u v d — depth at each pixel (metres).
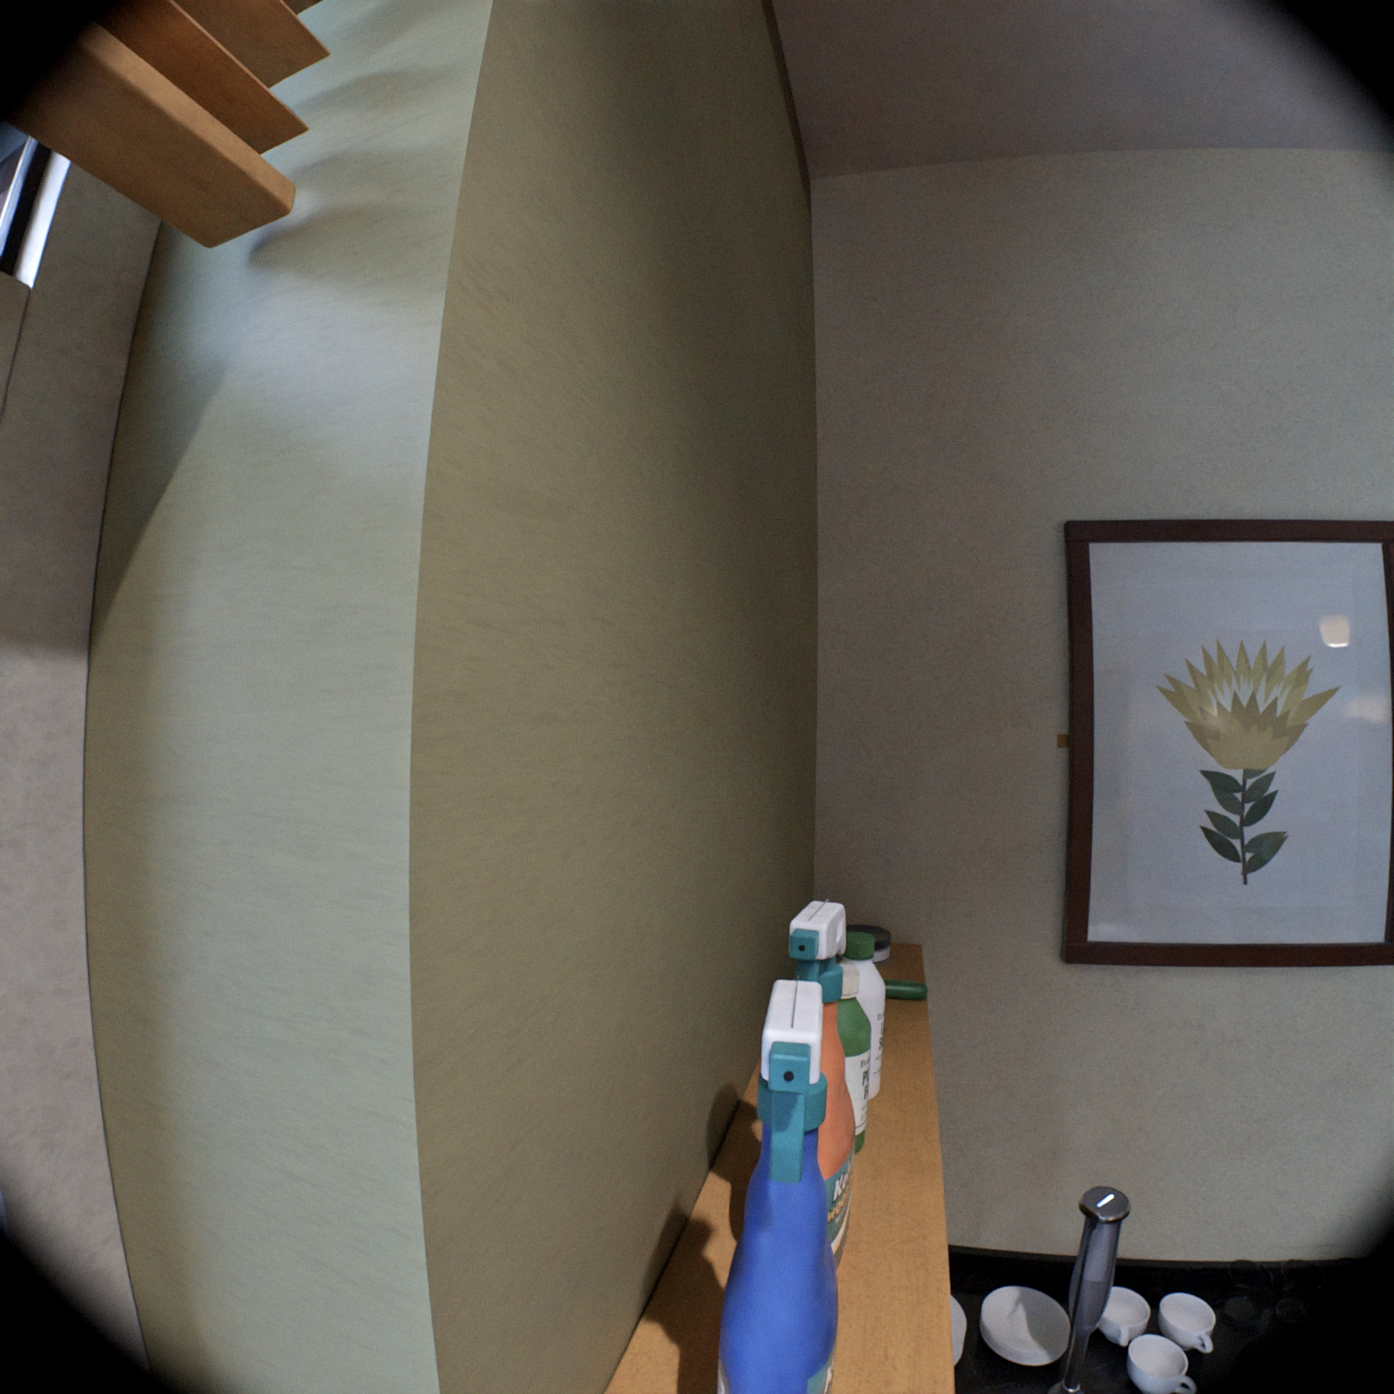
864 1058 0.550
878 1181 0.507
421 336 0.209
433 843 0.208
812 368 1.239
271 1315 0.208
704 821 0.514
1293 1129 0.946
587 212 0.308
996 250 1.202
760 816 0.728
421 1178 0.191
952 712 1.182
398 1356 0.190
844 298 1.285
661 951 0.418
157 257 0.266
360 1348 0.195
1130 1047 1.048
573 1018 0.299
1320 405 1.014
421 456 0.205
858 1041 0.547
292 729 0.214
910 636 1.211
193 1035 0.223
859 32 0.953
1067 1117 1.067
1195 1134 0.998
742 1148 0.559
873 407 1.256
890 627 1.223
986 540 1.182
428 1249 0.190
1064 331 1.158
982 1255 1.066
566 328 0.292
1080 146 1.144
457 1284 0.202
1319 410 1.014
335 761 0.207
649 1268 0.388
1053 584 1.144
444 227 0.211
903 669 1.211
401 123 0.223
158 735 0.236
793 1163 0.250
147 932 0.234
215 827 0.223
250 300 0.239
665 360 0.423
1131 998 1.055
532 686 0.269
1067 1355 0.856
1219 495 1.065
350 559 0.211
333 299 0.224
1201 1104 1.001
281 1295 0.207
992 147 1.181
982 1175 1.100
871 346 1.264
